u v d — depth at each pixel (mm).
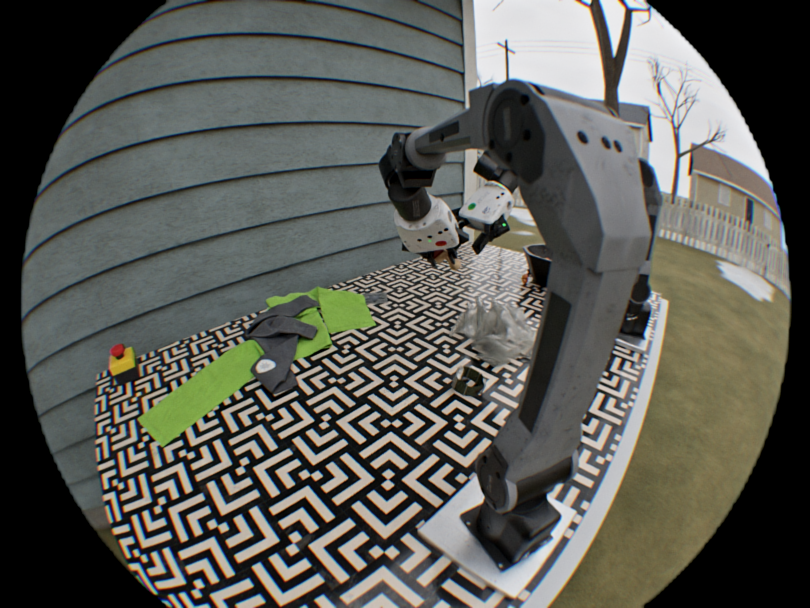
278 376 580
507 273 1142
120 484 315
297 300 906
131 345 732
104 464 337
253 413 518
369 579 273
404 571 284
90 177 509
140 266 710
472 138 211
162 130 624
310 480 401
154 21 389
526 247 1066
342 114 1012
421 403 552
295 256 1074
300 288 1130
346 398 565
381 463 434
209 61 631
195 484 364
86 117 405
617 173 146
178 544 264
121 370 535
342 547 311
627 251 149
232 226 880
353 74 976
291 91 859
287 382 593
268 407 535
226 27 604
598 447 427
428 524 330
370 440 475
